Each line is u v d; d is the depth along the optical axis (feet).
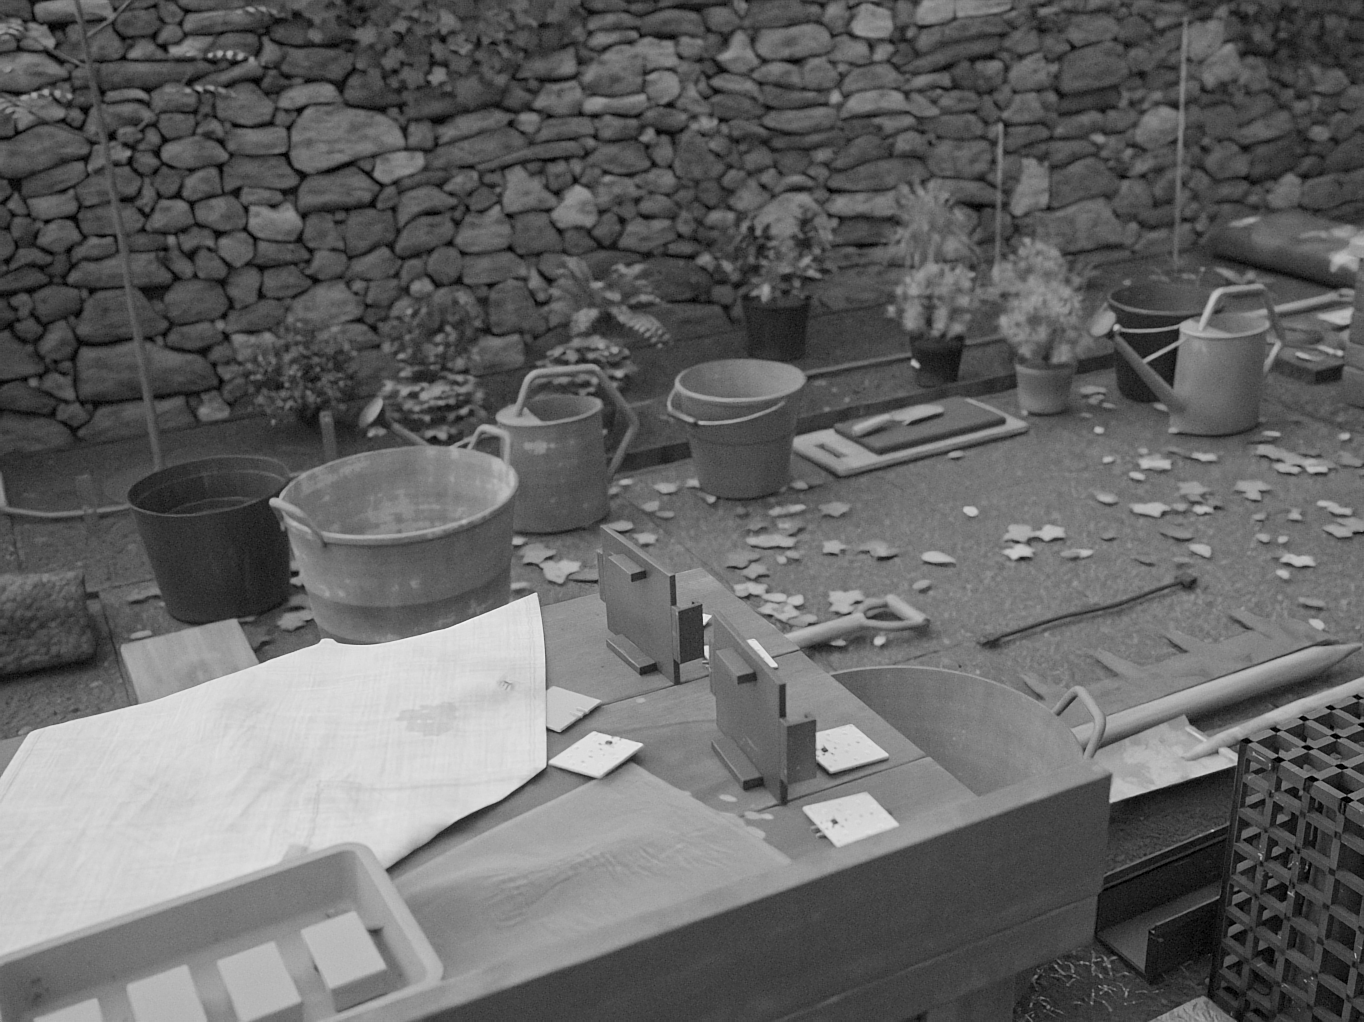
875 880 2.739
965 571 10.473
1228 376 12.479
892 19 16.225
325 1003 2.823
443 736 3.682
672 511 11.659
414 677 3.944
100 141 11.538
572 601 4.386
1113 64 17.584
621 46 14.906
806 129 16.021
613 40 14.844
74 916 3.100
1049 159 17.598
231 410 14.194
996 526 11.167
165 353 13.737
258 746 3.627
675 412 11.560
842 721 3.714
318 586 9.049
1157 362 13.295
